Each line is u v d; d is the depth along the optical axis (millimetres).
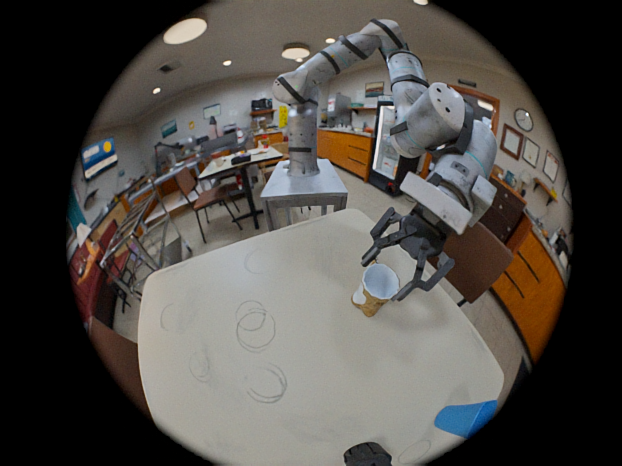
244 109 2485
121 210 806
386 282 220
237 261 302
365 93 2116
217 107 2085
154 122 1207
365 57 214
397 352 162
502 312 514
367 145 2091
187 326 167
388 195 2194
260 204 1925
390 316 214
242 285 258
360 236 371
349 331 200
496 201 738
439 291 236
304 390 125
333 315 223
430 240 169
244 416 70
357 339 189
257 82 2123
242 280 267
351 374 145
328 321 215
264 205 483
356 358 164
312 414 92
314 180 557
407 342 172
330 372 149
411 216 195
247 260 306
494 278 230
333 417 87
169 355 103
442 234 159
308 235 372
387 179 2047
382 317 214
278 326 205
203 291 233
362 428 65
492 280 236
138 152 1240
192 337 154
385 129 1876
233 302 228
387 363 151
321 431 66
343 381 136
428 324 188
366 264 229
